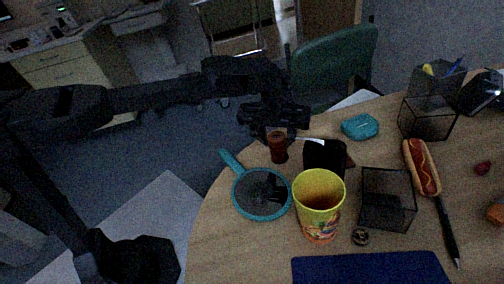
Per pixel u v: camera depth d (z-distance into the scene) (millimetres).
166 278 498
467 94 538
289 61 968
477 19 958
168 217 624
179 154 1865
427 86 563
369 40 978
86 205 1669
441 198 415
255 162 595
